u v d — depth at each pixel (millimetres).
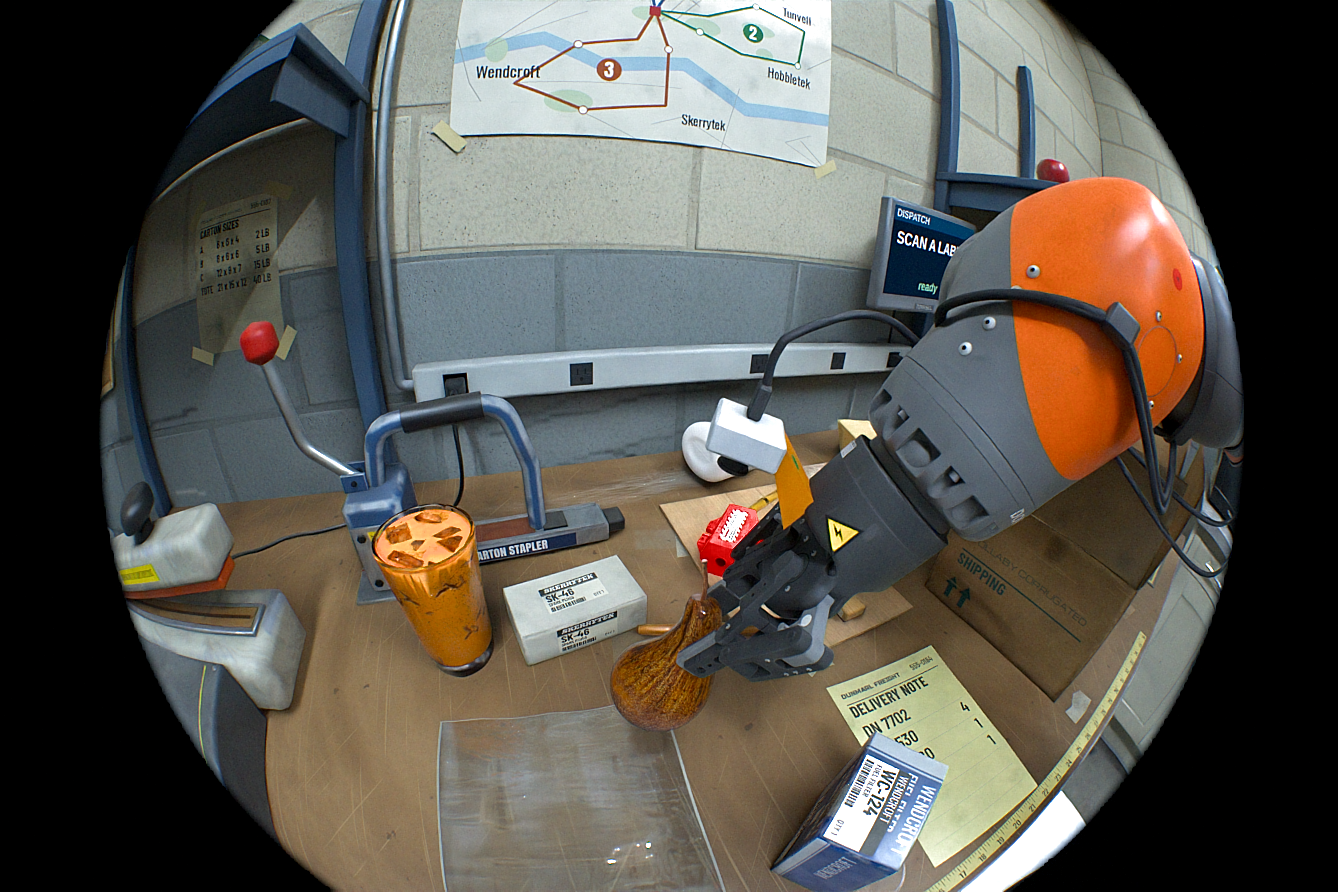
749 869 213
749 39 522
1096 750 737
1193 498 196
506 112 472
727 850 229
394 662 348
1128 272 101
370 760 250
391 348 522
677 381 693
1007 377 144
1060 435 135
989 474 152
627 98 517
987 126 744
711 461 645
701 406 784
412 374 539
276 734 229
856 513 193
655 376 675
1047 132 821
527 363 594
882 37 577
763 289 729
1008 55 665
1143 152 719
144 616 168
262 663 235
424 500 595
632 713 266
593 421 719
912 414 175
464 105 447
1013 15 599
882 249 635
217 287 393
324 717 270
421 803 230
